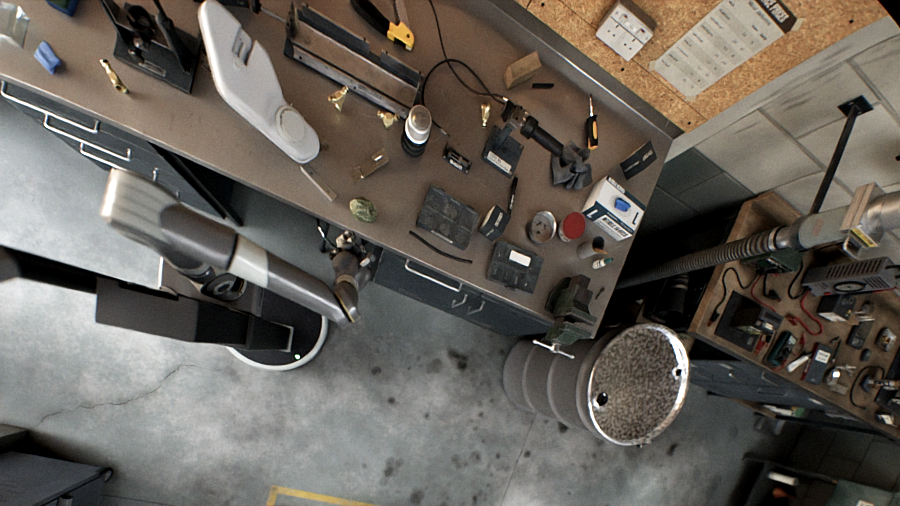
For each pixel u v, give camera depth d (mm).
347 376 2020
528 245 1209
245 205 1711
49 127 1055
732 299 1490
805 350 1680
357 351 2003
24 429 1668
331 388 2012
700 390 2754
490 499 2474
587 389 1460
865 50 820
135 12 768
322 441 2067
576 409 1590
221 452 1935
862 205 853
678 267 1369
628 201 1197
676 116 1155
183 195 1436
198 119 906
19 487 1357
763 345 1582
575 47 1062
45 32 794
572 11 958
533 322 1548
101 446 1781
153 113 880
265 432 1972
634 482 2793
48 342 1632
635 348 1494
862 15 727
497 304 1450
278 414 1968
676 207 1621
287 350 1653
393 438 2180
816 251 1527
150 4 833
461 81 1039
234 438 1936
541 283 1253
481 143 1096
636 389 1545
